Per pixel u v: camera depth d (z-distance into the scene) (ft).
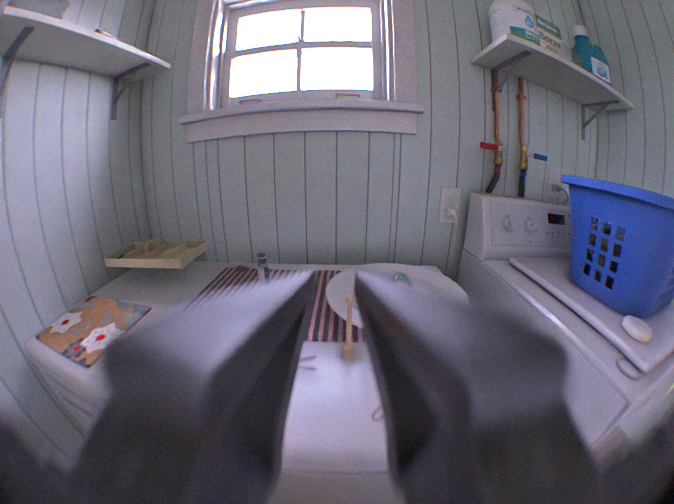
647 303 0.711
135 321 1.277
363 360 1.155
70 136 1.219
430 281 1.729
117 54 1.150
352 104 2.026
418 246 2.590
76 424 1.073
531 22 1.192
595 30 1.236
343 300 1.478
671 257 0.537
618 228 1.462
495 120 2.048
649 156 1.180
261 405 0.176
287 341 0.232
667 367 0.424
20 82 0.490
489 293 1.899
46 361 0.725
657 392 0.489
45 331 0.916
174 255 1.921
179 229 2.590
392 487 0.826
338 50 2.149
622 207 0.814
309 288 0.288
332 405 0.895
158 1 1.551
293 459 0.689
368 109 2.103
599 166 2.052
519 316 1.455
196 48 1.834
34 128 0.802
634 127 1.297
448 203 2.401
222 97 2.264
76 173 1.387
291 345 0.228
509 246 2.011
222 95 2.256
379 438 0.740
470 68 1.919
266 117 2.138
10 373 0.571
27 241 0.918
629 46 0.843
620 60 1.099
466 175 2.316
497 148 2.014
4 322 0.631
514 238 2.004
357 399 0.925
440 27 1.775
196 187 2.421
